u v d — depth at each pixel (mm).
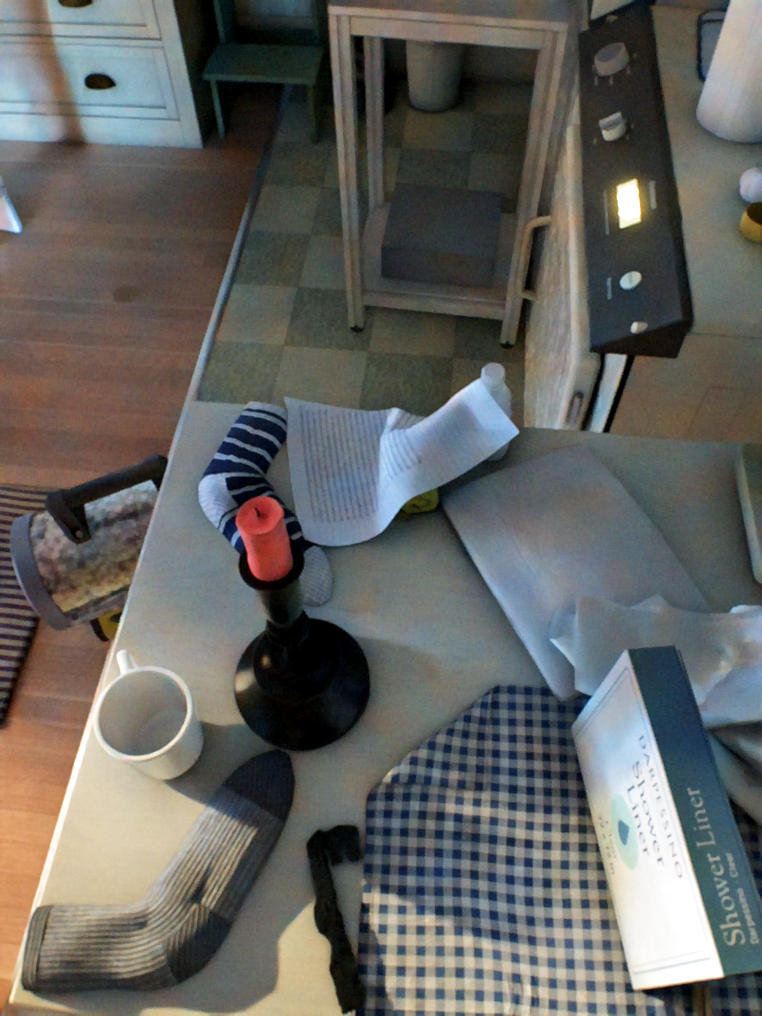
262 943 684
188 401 1002
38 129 2723
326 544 882
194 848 707
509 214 2319
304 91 2902
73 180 2643
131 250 2458
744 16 1020
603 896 700
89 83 2545
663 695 596
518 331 2266
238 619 843
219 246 2463
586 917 692
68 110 2654
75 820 737
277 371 2194
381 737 777
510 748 770
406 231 2113
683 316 957
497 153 2699
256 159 2691
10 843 1560
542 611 819
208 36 2675
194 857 702
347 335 2262
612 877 691
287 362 2211
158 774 724
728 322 954
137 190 2611
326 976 670
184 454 955
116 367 2207
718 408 1075
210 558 881
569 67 1664
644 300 1001
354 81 1687
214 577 869
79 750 1655
